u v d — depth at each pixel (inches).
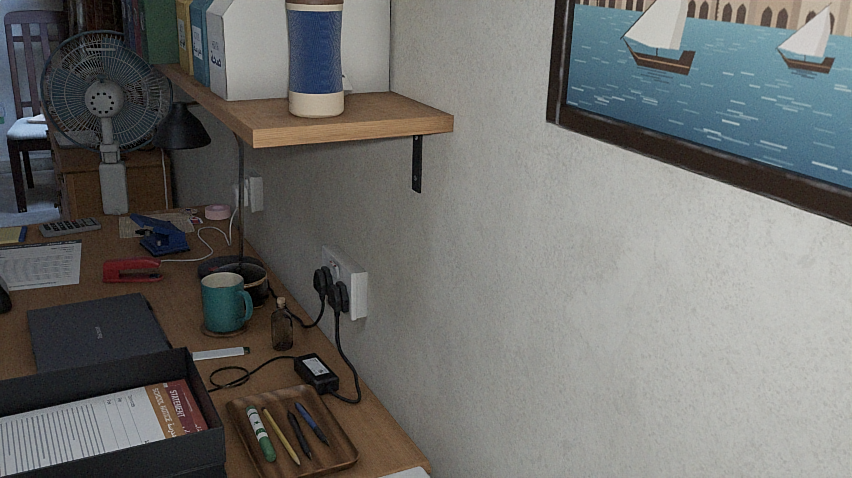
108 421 44.73
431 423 48.42
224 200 92.40
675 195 27.64
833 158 21.51
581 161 32.07
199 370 56.57
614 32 28.63
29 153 208.87
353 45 45.14
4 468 40.53
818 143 21.86
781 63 22.58
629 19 27.86
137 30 57.41
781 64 22.59
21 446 42.31
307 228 65.54
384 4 45.26
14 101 203.53
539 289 35.98
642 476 31.18
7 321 62.86
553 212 34.25
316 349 60.00
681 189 27.35
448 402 45.92
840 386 22.77
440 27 41.09
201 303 67.01
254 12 41.97
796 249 23.51
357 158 53.69
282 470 45.86
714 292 26.60
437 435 47.86
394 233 49.75
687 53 25.67
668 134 26.80
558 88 31.41
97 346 57.75
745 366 25.81
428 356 47.57
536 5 33.44
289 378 55.89
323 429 49.86
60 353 56.62
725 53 24.31
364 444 48.75
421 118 40.11
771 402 25.06
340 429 49.14
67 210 123.87
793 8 22.01
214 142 93.22
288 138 37.30
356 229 55.55
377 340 54.68
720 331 26.58
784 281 24.03
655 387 29.83
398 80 46.39
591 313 32.77
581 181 32.24
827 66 21.32
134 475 39.71
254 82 43.12
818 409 23.53
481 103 38.42
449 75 40.88
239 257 73.61
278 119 38.67
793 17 22.05
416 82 44.35
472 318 42.02
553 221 34.33
